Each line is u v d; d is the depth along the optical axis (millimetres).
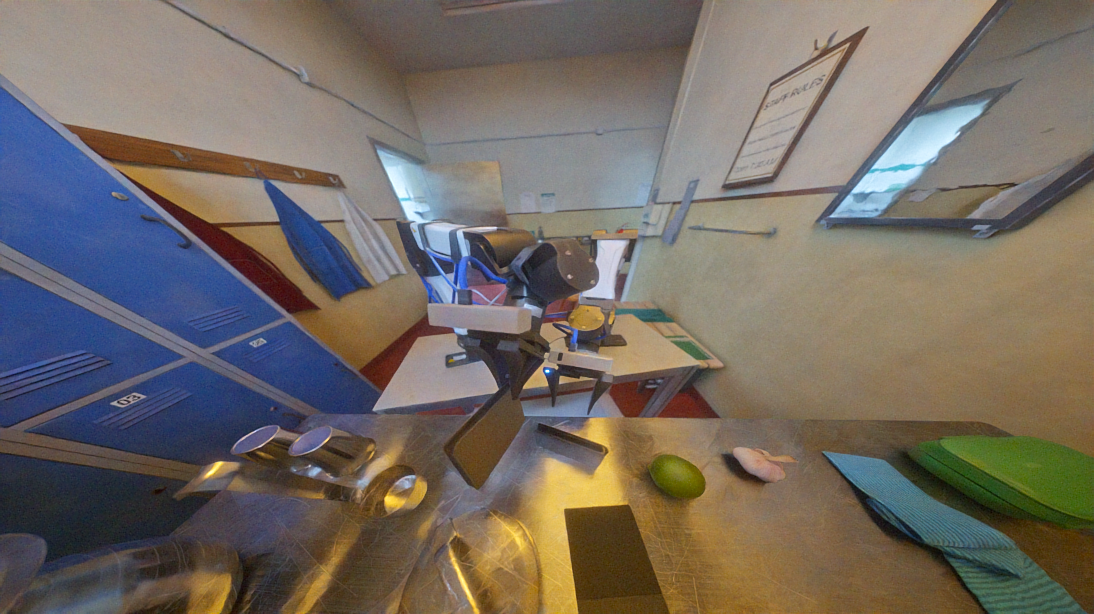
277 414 824
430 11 1550
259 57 1108
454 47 1887
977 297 439
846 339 635
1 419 411
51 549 449
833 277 660
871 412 589
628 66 2110
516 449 375
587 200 2961
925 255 498
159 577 191
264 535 286
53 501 452
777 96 772
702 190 1205
